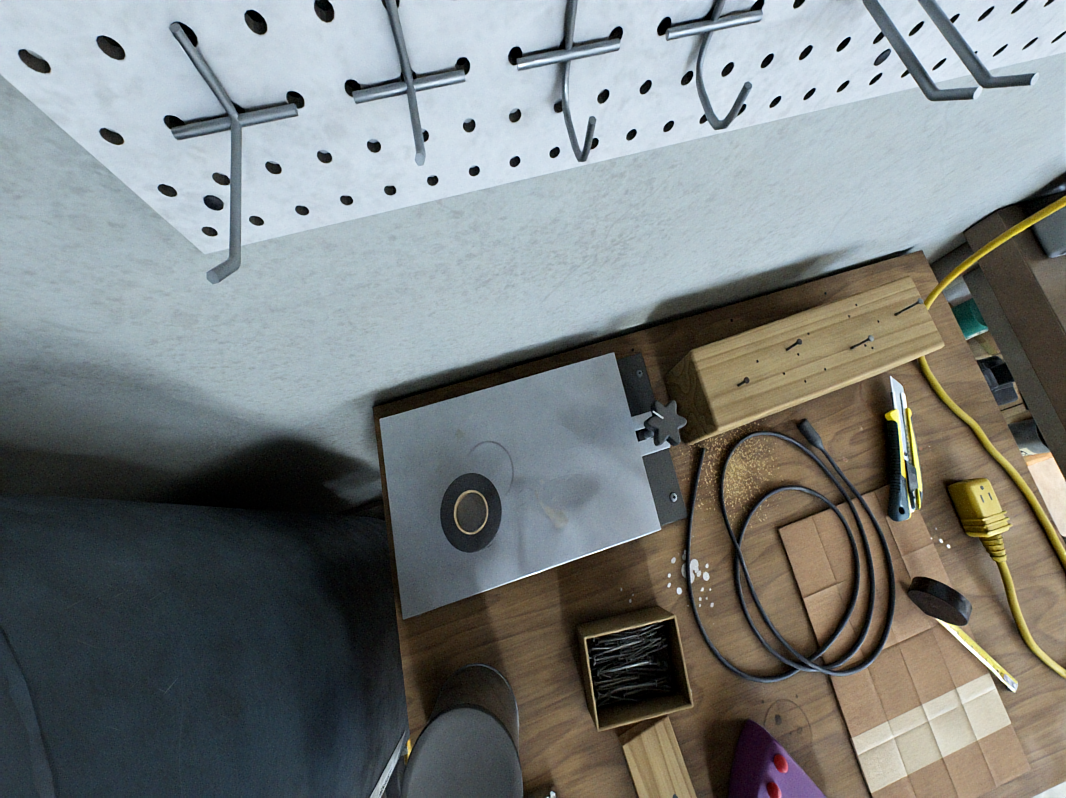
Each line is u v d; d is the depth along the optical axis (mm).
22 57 127
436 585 433
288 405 465
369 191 207
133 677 235
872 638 474
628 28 172
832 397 549
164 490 600
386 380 484
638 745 426
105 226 209
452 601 430
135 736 221
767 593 485
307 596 446
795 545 496
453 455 468
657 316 561
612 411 491
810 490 511
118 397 350
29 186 182
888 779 440
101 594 249
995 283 594
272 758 310
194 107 151
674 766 422
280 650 361
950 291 1010
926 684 464
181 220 191
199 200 184
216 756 263
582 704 450
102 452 433
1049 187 564
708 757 442
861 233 512
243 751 285
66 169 180
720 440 529
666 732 430
